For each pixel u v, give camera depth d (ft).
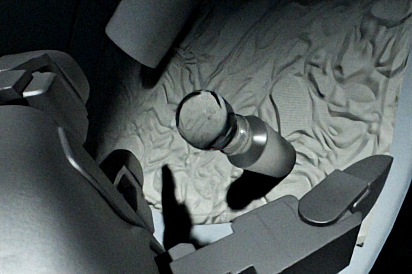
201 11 0.700
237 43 0.611
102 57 0.984
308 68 0.498
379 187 0.299
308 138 0.478
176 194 0.652
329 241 0.207
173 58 0.740
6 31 1.029
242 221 0.223
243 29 0.607
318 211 0.232
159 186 0.693
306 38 0.510
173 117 0.703
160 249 0.238
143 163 0.747
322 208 0.235
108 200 0.183
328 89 0.469
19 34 1.061
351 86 0.447
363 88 0.436
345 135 0.441
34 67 0.289
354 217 0.227
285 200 0.260
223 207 0.564
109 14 1.002
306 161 0.474
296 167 0.483
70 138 0.189
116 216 0.182
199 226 0.601
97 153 0.903
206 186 0.600
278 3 0.561
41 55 0.300
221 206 0.568
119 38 0.646
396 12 0.423
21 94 0.229
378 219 0.406
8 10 1.024
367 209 0.292
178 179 0.656
